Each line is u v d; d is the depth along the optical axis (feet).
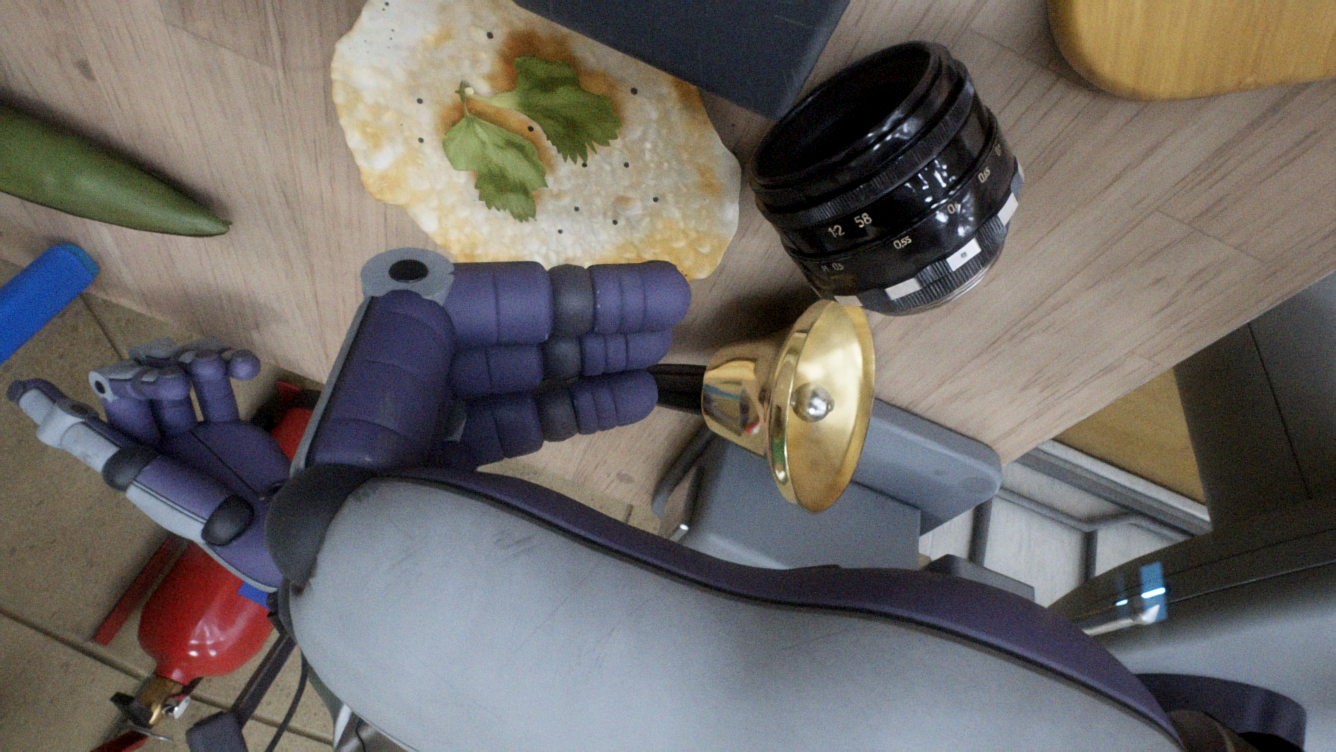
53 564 2.237
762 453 0.776
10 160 0.890
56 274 1.163
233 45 0.777
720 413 0.828
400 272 0.407
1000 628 0.239
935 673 0.225
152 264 1.188
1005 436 0.978
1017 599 0.258
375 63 0.712
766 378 0.753
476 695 0.256
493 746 0.266
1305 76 0.506
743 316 0.921
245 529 1.151
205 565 2.721
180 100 0.865
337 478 0.299
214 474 1.199
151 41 0.802
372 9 0.642
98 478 2.285
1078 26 0.517
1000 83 0.603
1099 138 0.618
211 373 1.082
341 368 0.350
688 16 0.336
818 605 0.252
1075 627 0.260
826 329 0.866
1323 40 0.485
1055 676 0.229
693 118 0.683
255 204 0.990
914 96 0.488
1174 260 0.695
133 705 2.380
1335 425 1.711
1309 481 1.675
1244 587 1.526
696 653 0.246
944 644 0.231
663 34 0.346
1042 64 0.582
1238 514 1.801
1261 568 1.506
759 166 0.609
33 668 2.355
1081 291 0.753
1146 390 4.570
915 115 0.485
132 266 1.210
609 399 0.530
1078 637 0.251
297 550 0.283
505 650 0.251
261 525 1.159
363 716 0.323
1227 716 1.695
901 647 0.231
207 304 1.248
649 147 0.731
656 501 1.316
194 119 0.885
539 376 0.493
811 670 0.233
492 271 0.427
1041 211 0.690
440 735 0.281
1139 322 0.765
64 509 2.181
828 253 0.561
